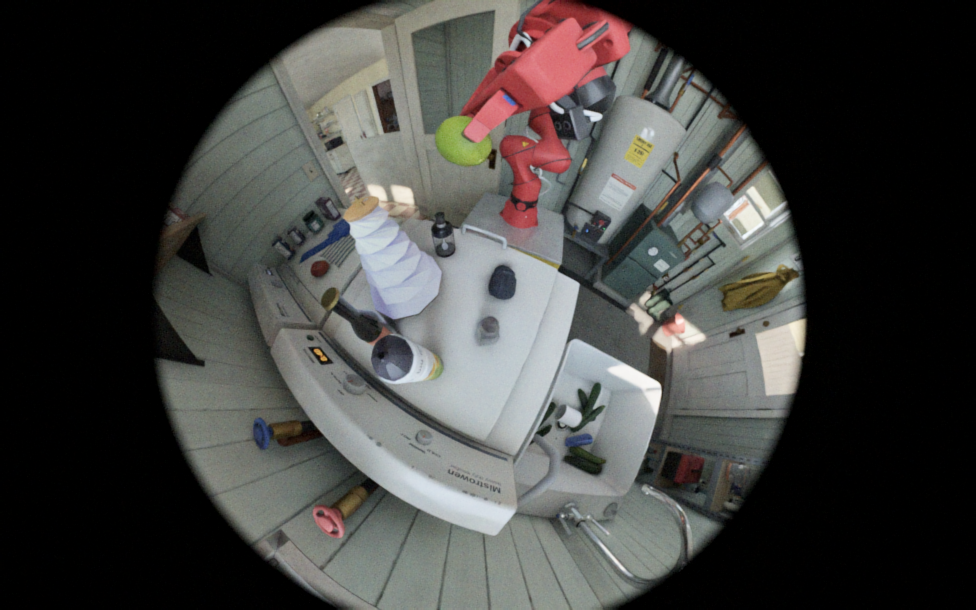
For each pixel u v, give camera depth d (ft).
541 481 0.845
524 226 2.208
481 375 1.187
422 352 0.731
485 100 0.267
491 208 2.411
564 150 1.103
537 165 1.353
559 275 1.624
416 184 4.863
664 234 2.378
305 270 1.652
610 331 4.530
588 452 1.651
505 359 1.233
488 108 0.226
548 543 0.483
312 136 1.062
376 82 3.145
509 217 2.184
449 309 1.373
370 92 3.714
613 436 1.617
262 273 1.171
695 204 1.330
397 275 0.981
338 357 1.151
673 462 1.256
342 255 1.714
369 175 5.521
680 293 4.079
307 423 0.613
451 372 1.191
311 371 0.770
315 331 1.223
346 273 1.606
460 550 0.383
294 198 1.530
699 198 1.181
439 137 0.349
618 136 1.452
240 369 0.493
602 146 1.919
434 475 0.604
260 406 0.478
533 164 1.362
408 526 0.459
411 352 0.606
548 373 1.265
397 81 1.438
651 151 1.209
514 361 1.228
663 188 2.185
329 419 0.642
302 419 0.758
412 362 0.601
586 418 1.906
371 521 0.377
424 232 1.710
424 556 0.284
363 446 0.611
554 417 2.130
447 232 1.296
